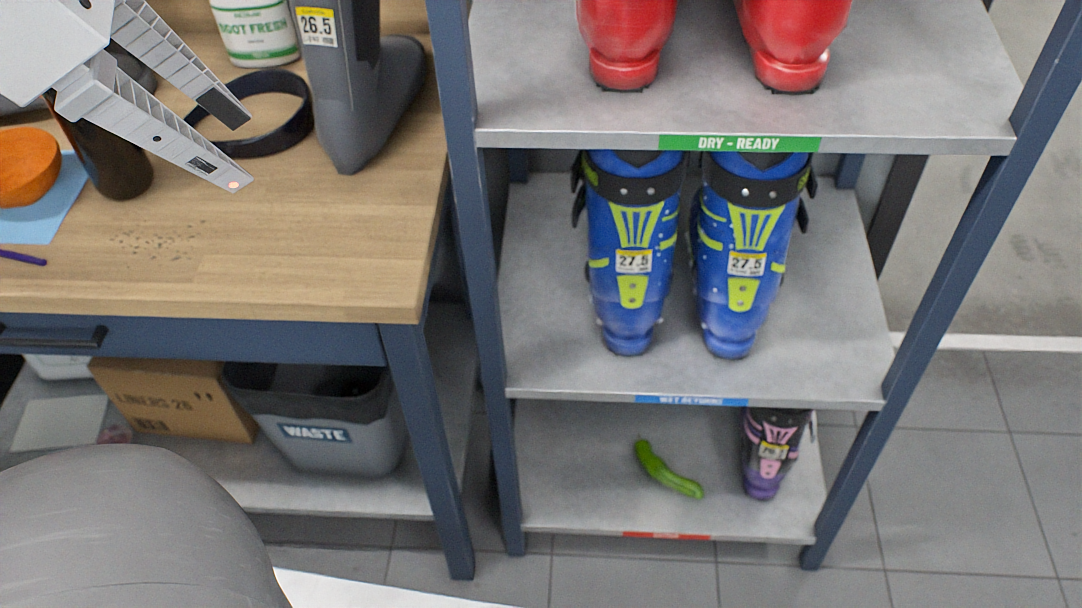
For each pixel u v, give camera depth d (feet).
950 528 5.199
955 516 5.247
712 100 2.735
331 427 4.236
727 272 3.503
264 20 3.698
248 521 1.386
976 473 5.428
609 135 2.662
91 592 1.071
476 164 2.784
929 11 3.016
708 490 4.949
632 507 4.896
